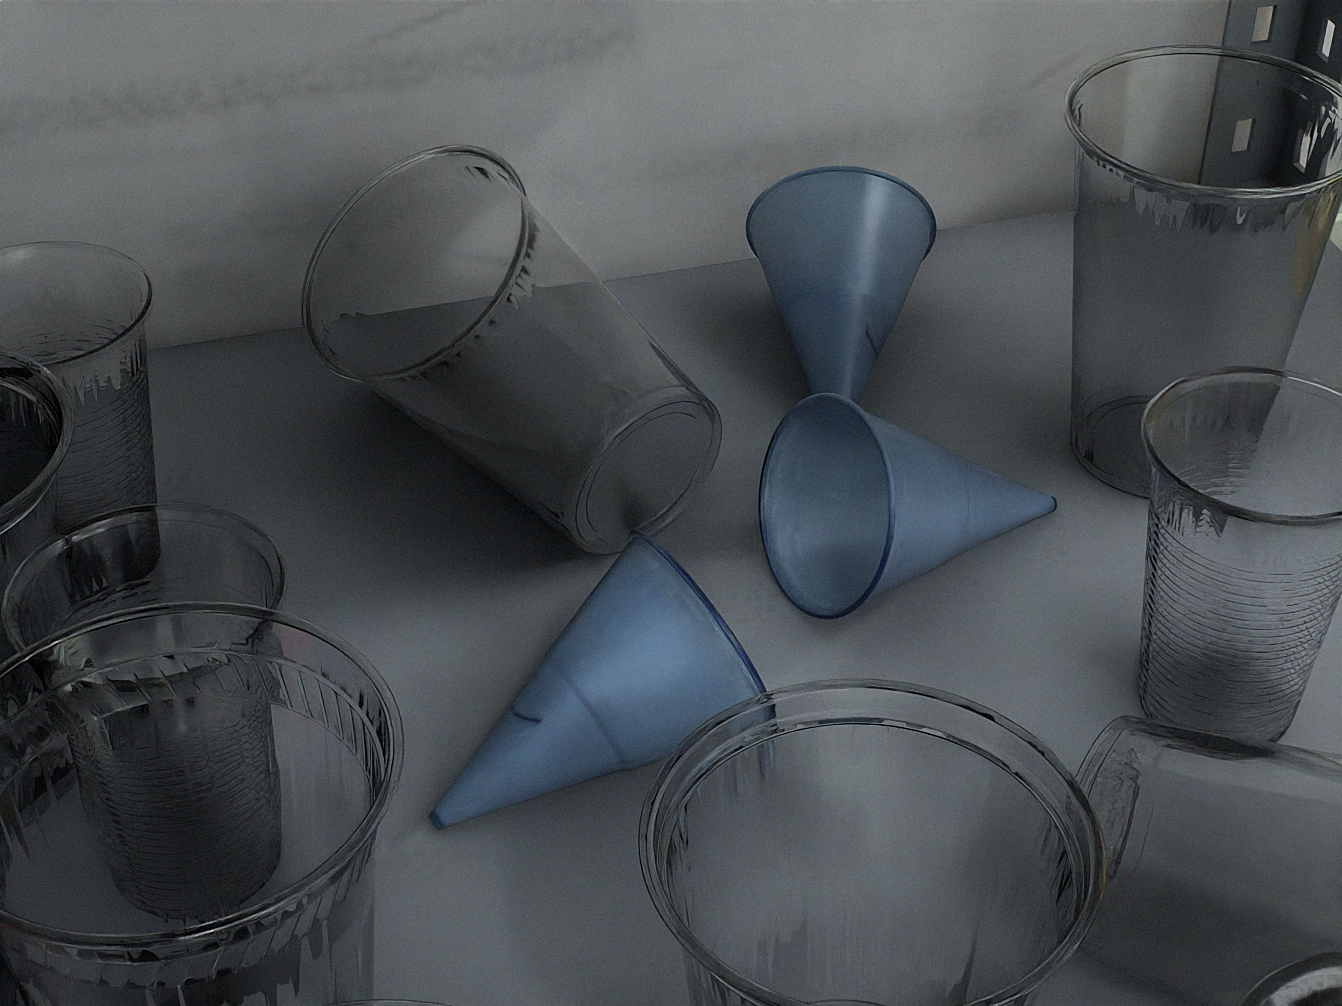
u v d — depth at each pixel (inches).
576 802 24.37
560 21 31.30
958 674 26.03
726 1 31.85
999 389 30.64
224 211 31.63
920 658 26.25
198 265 32.05
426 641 26.46
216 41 30.03
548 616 26.83
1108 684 25.90
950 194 35.08
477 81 31.51
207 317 32.62
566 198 33.12
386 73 31.03
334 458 29.33
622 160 32.99
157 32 29.71
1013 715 25.48
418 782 24.60
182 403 30.31
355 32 30.52
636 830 24.04
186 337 32.73
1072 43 33.98
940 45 33.33
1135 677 26.00
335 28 30.40
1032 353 31.34
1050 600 27.09
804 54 32.76
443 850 23.80
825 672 26.05
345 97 31.08
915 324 31.92
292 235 32.18
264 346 31.42
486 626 26.68
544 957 22.63
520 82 31.71
